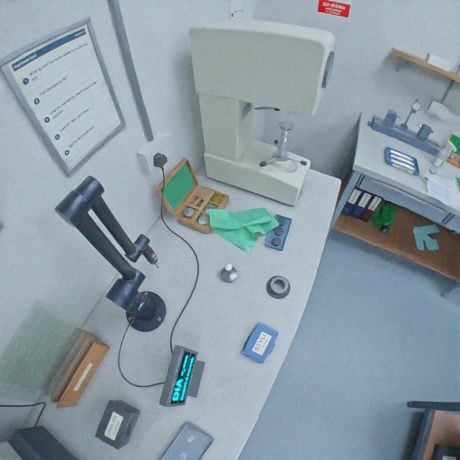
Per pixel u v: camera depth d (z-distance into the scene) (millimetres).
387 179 1077
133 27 482
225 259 894
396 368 1308
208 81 700
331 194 1064
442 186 1025
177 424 582
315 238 935
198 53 625
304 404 1248
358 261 1790
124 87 569
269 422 1199
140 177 809
